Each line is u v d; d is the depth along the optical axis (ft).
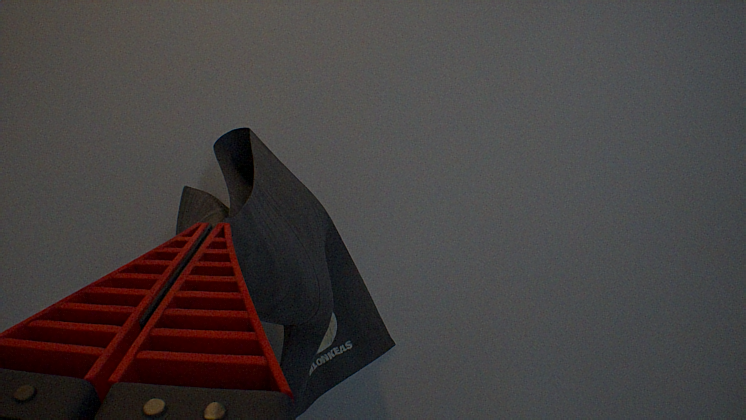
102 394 0.303
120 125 1.546
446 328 1.449
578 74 1.585
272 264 0.764
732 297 1.466
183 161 1.527
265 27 1.603
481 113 1.558
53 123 1.547
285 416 0.281
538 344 1.443
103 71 1.577
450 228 1.498
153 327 0.354
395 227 1.497
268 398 0.289
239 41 1.595
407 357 1.435
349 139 1.541
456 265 1.480
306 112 1.555
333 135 1.543
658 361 1.433
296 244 0.918
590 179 1.526
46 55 1.589
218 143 1.333
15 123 1.547
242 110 1.555
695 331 1.448
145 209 1.501
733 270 1.480
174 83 1.570
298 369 1.258
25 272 1.464
